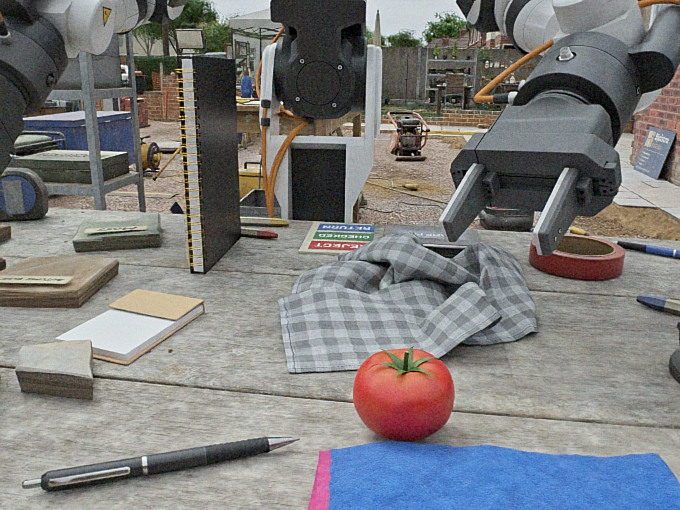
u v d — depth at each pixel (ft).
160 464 0.958
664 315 1.666
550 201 1.208
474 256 1.756
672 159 17.771
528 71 58.917
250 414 1.154
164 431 1.092
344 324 1.511
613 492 0.905
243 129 7.596
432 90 51.842
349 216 2.747
